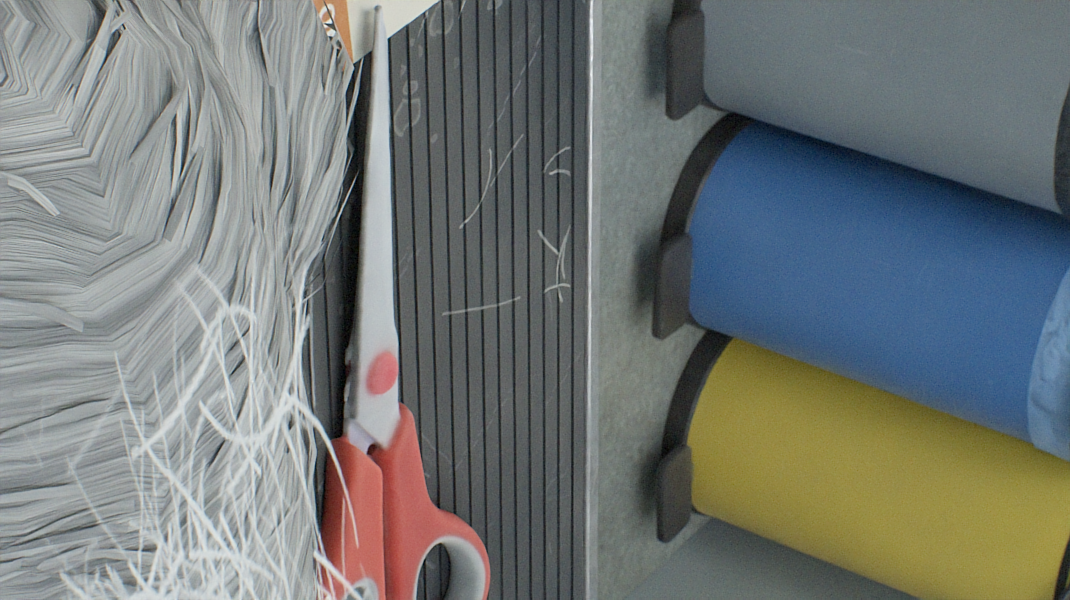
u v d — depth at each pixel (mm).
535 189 735
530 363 761
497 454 762
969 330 2362
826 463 2546
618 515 2602
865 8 2315
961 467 2492
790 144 2502
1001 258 2364
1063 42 2236
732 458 2595
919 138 2318
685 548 2733
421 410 719
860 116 2341
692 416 2613
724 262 2479
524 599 798
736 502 2615
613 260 2447
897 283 2394
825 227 2433
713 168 2497
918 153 2336
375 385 677
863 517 2532
